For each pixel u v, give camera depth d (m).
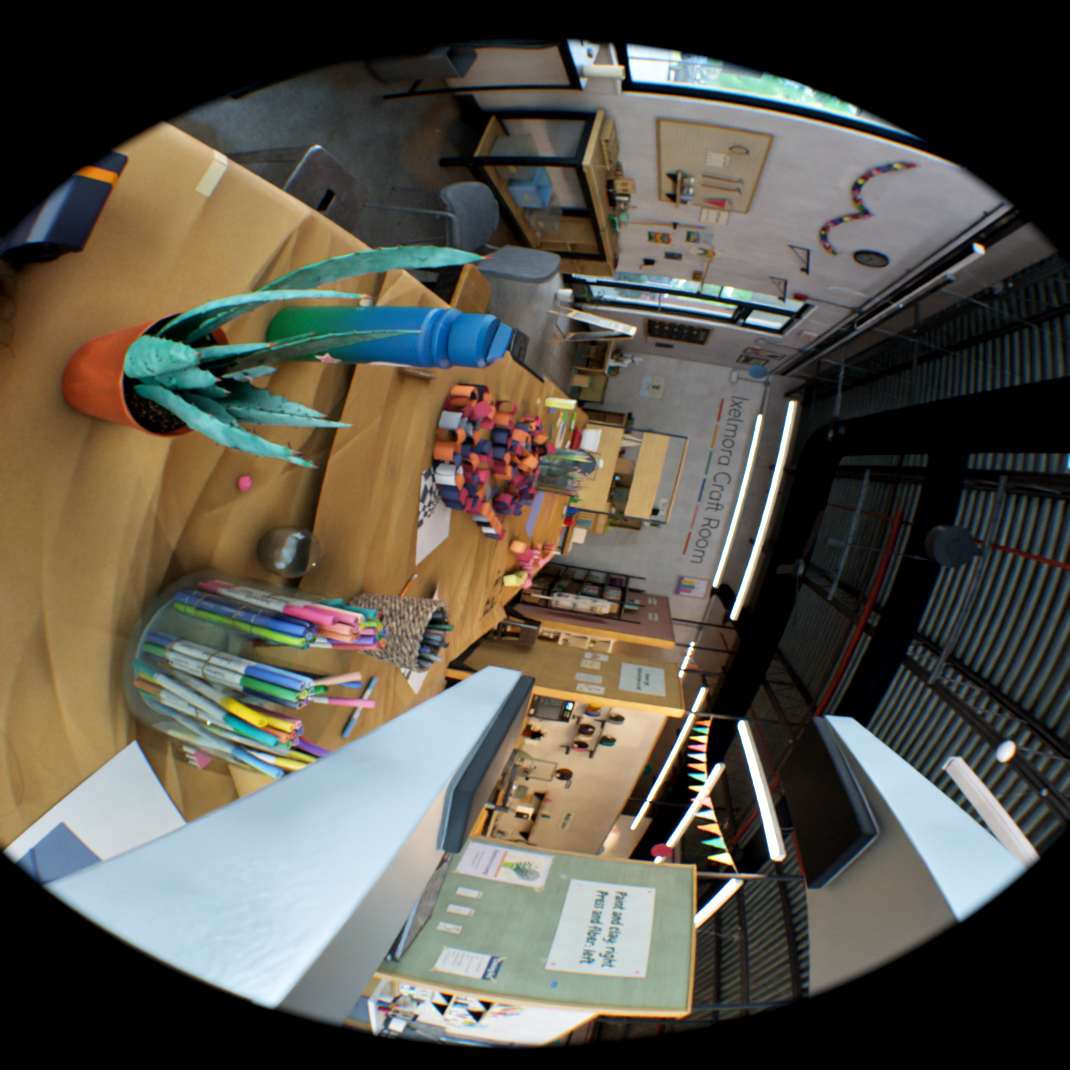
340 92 1.243
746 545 10.355
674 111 1.911
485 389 1.328
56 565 0.375
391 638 0.966
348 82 1.224
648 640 7.977
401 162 1.972
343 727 1.112
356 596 1.047
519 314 4.850
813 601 7.066
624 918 2.315
